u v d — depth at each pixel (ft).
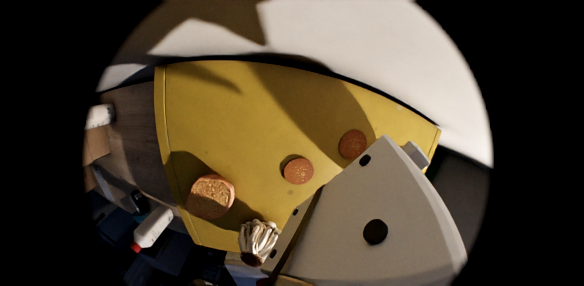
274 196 0.696
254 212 0.743
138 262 2.448
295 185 0.671
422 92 0.318
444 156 2.168
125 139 0.754
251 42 0.310
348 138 0.565
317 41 0.266
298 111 0.513
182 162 0.575
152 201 1.088
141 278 2.190
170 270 2.717
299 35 0.253
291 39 0.278
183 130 0.507
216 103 0.474
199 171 0.604
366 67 0.335
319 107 0.510
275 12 0.172
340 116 0.530
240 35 0.267
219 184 0.569
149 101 0.668
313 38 0.256
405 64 0.223
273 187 0.669
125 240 3.134
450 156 2.031
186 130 0.509
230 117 0.505
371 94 0.489
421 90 0.309
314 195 0.265
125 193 1.031
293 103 0.498
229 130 0.528
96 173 0.836
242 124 0.522
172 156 0.556
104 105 0.472
